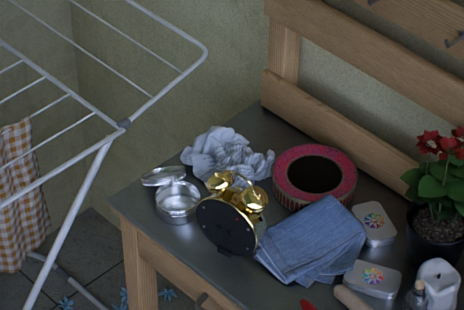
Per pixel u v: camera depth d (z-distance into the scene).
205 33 2.234
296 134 2.036
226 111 2.324
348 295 1.717
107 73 2.622
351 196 1.893
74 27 2.628
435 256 1.737
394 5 1.687
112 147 2.799
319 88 2.051
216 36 2.211
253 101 2.231
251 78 2.196
